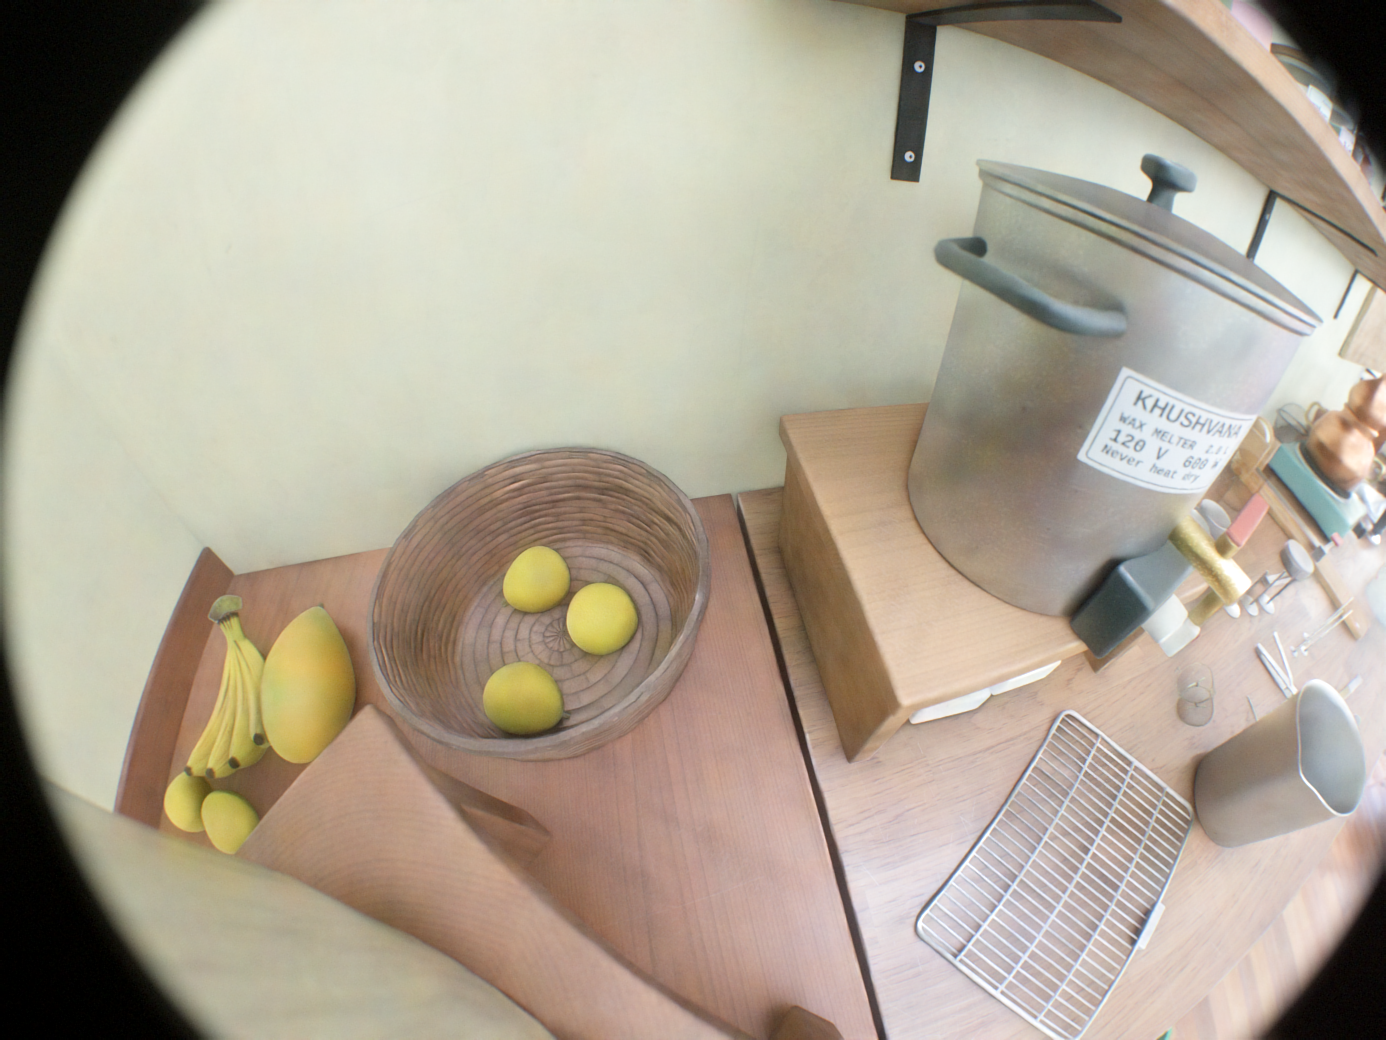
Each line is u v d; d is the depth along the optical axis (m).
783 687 0.364
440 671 0.338
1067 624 0.230
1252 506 0.159
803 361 0.406
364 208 0.227
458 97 0.196
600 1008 0.095
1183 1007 0.137
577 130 0.235
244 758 0.244
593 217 0.282
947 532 0.250
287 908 0.053
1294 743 0.166
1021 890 0.242
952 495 0.238
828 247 0.330
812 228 0.316
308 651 0.288
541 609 0.380
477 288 0.298
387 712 0.335
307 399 0.314
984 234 0.170
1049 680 0.352
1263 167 0.196
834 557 0.280
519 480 0.408
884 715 0.242
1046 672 0.339
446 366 0.336
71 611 0.170
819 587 0.339
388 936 0.072
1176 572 0.181
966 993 0.198
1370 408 0.324
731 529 0.473
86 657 0.179
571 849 0.277
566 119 0.227
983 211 0.168
